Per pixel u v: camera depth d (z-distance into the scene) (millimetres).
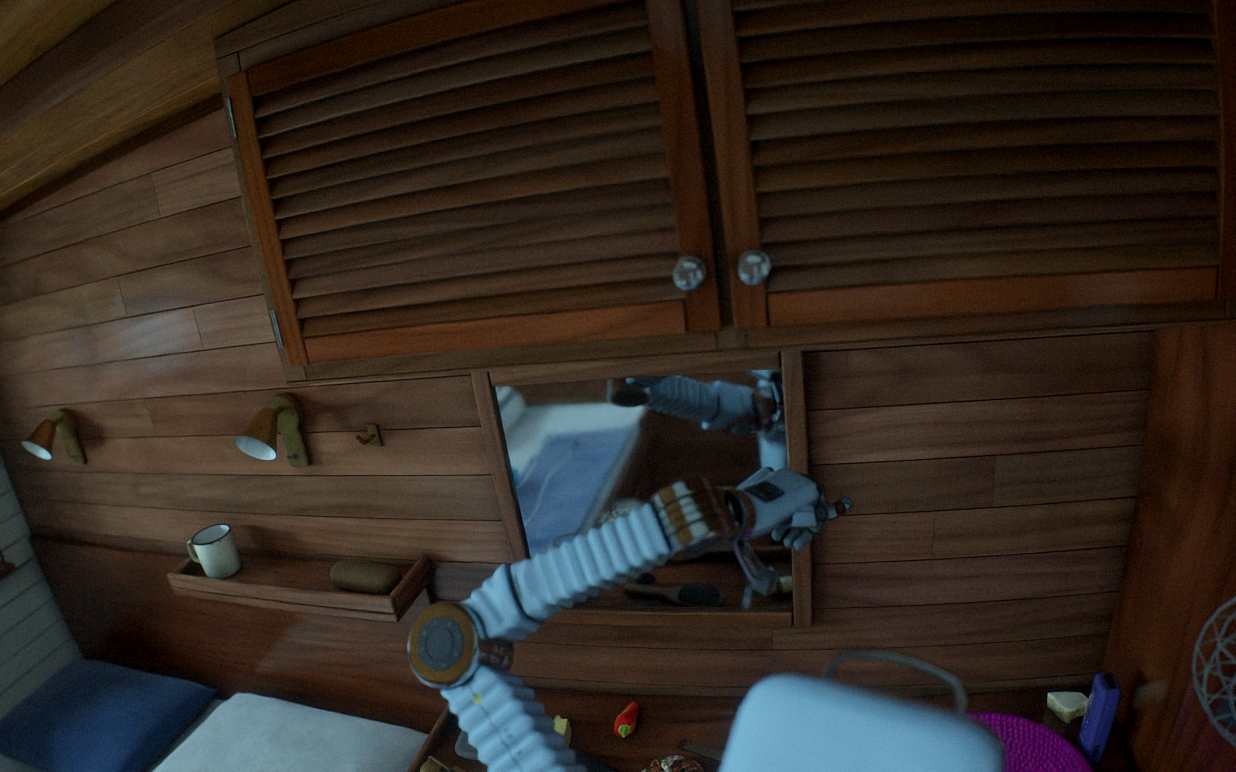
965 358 954
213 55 871
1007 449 978
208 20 726
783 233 703
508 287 795
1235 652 630
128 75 812
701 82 689
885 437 1021
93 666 1585
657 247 739
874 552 1086
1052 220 625
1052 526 996
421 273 817
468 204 774
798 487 828
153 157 1183
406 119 757
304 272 855
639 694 1293
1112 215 607
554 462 1160
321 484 1322
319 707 1538
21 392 1518
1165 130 567
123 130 1098
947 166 641
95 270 1311
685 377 1058
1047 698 1038
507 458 1177
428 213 801
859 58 633
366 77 756
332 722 1372
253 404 1303
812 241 706
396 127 776
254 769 1220
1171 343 814
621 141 717
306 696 1537
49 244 1328
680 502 711
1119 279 623
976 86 607
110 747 1313
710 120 700
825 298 710
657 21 660
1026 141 609
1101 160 595
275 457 1206
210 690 1578
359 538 1342
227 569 1348
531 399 1133
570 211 747
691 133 690
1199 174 572
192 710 1510
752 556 733
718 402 1058
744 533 760
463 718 687
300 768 1221
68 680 1509
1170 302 614
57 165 1152
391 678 1430
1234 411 659
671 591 1188
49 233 1318
